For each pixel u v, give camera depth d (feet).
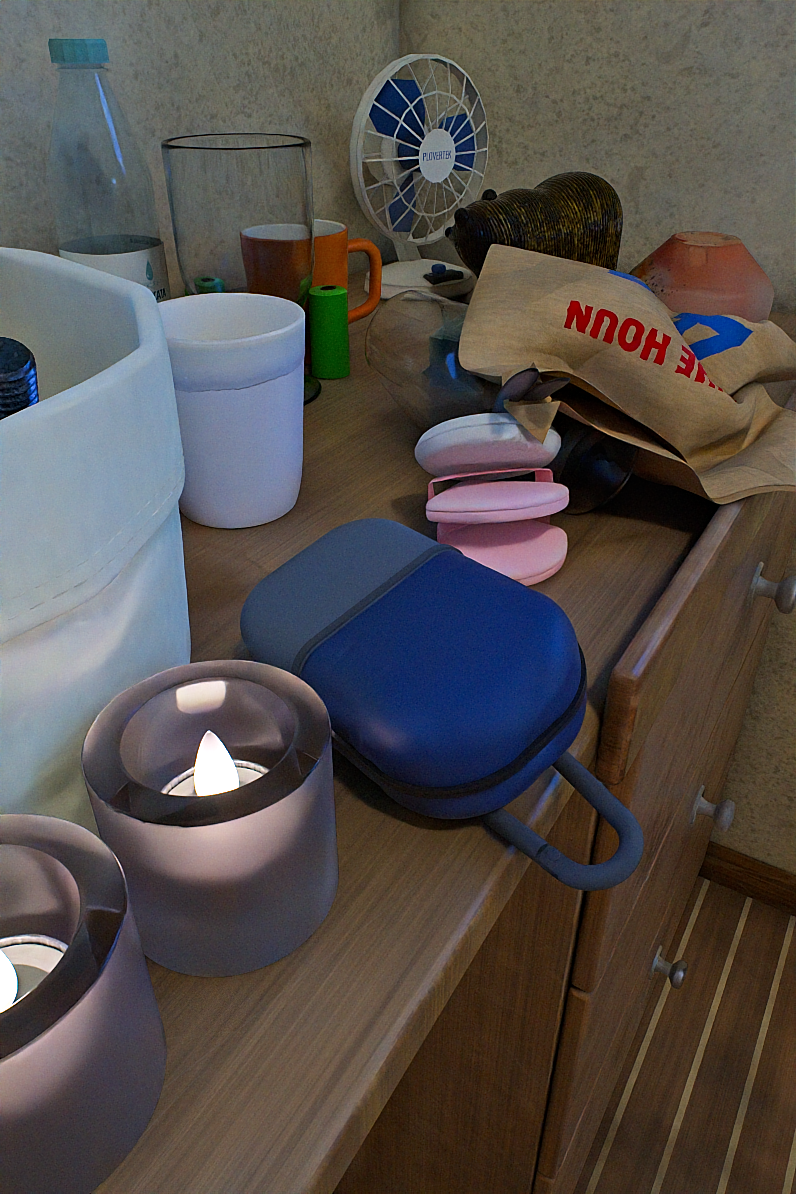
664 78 2.552
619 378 1.526
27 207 1.926
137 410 0.739
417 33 2.859
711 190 2.623
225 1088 0.684
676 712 1.504
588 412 1.373
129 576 0.786
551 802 0.953
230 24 2.269
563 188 2.353
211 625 1.220
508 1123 1.995
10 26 1.781
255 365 1.289
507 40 2.726
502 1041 1.848
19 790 0.728
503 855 0.880
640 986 2.633
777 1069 3.181
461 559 0.962
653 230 2.761
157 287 1.873
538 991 1.697
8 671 0.678
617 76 2.613
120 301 0.966
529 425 1.242
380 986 0.758
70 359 1.114
